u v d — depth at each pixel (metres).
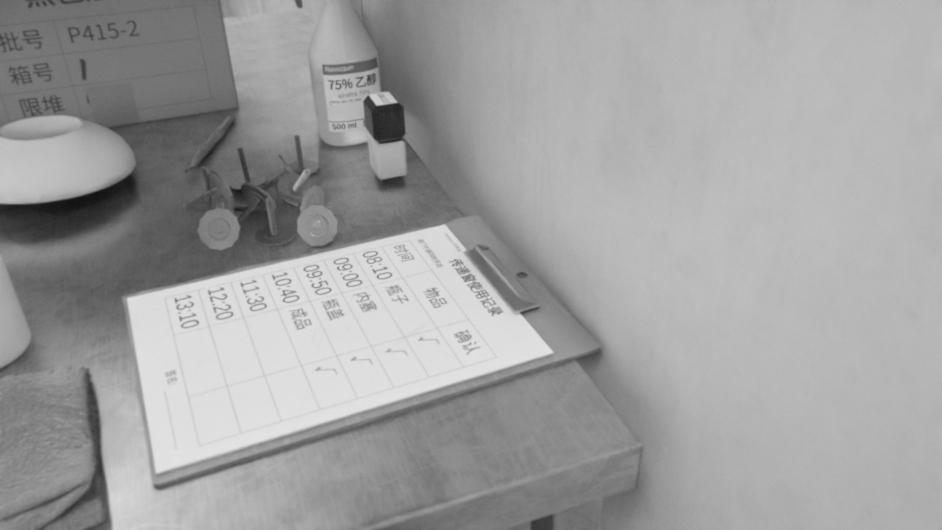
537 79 0.645
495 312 0.658
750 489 0.484
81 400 0.555
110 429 0.561
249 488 0.515
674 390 0.543
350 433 0.554
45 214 0.816
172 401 0.576
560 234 0.665
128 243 0.767
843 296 0.380
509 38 0.681
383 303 0.671
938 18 0.305
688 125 0.467
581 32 0.563
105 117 0.986
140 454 0.541
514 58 0.680
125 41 0.953
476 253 0.728
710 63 0.437
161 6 0.948
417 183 0.859
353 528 0.488
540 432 0.552
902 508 0.373
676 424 0.550
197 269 0.727
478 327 0.642
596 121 0.568
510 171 0.740
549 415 0.565
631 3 0.497
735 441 0.488
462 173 0.872
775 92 0.394
